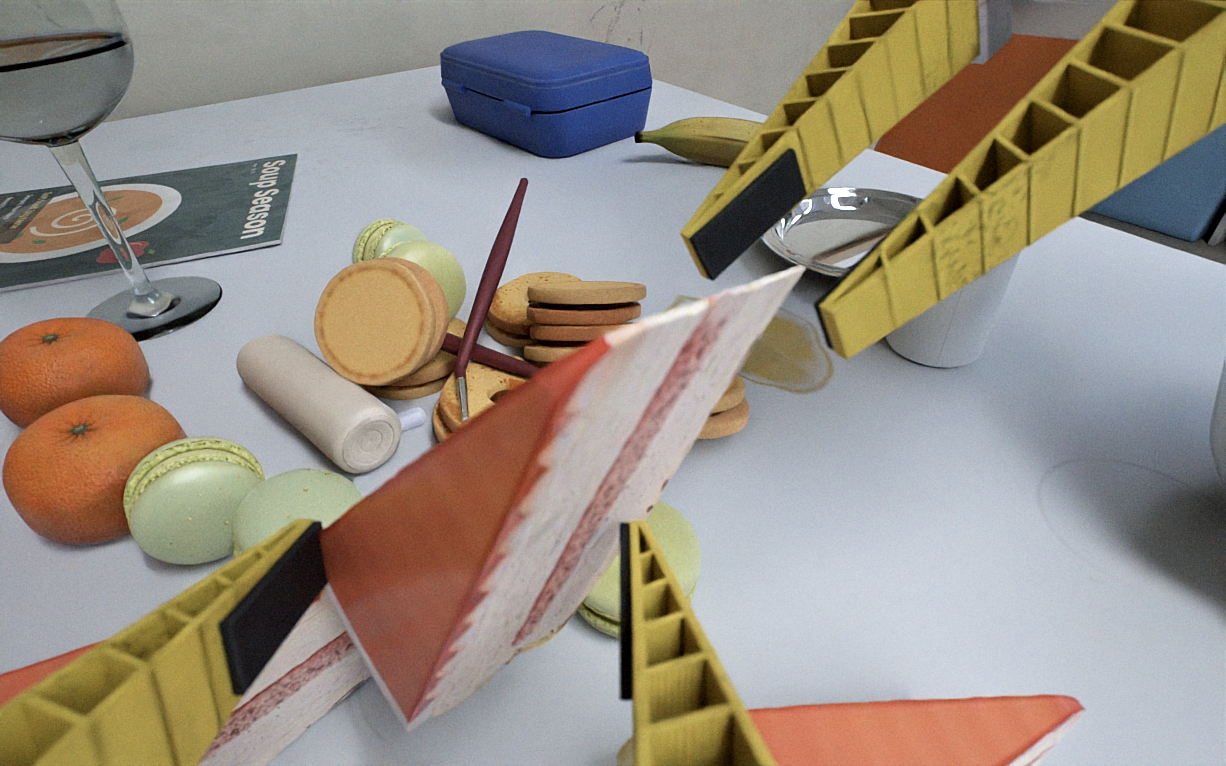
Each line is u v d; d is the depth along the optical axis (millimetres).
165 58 785
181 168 626
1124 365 325
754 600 230
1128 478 267
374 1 869
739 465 282
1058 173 114
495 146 636
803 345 350
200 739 94
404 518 101
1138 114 113
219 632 99
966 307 304
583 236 468
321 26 852
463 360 298
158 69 787
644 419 97
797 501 265
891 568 238
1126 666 206
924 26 152
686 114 691
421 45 927
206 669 96
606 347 70
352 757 194
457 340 310
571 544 116
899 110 161
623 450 100
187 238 488
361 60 897
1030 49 845
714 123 548
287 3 821
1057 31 165
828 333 123
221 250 466
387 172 591
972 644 214
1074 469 272
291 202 545
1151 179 1932
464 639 108
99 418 258
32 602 243
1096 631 215
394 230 383
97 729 76
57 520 242
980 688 202
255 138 692
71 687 85
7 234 509
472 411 283
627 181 548
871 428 297
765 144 154
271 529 220
